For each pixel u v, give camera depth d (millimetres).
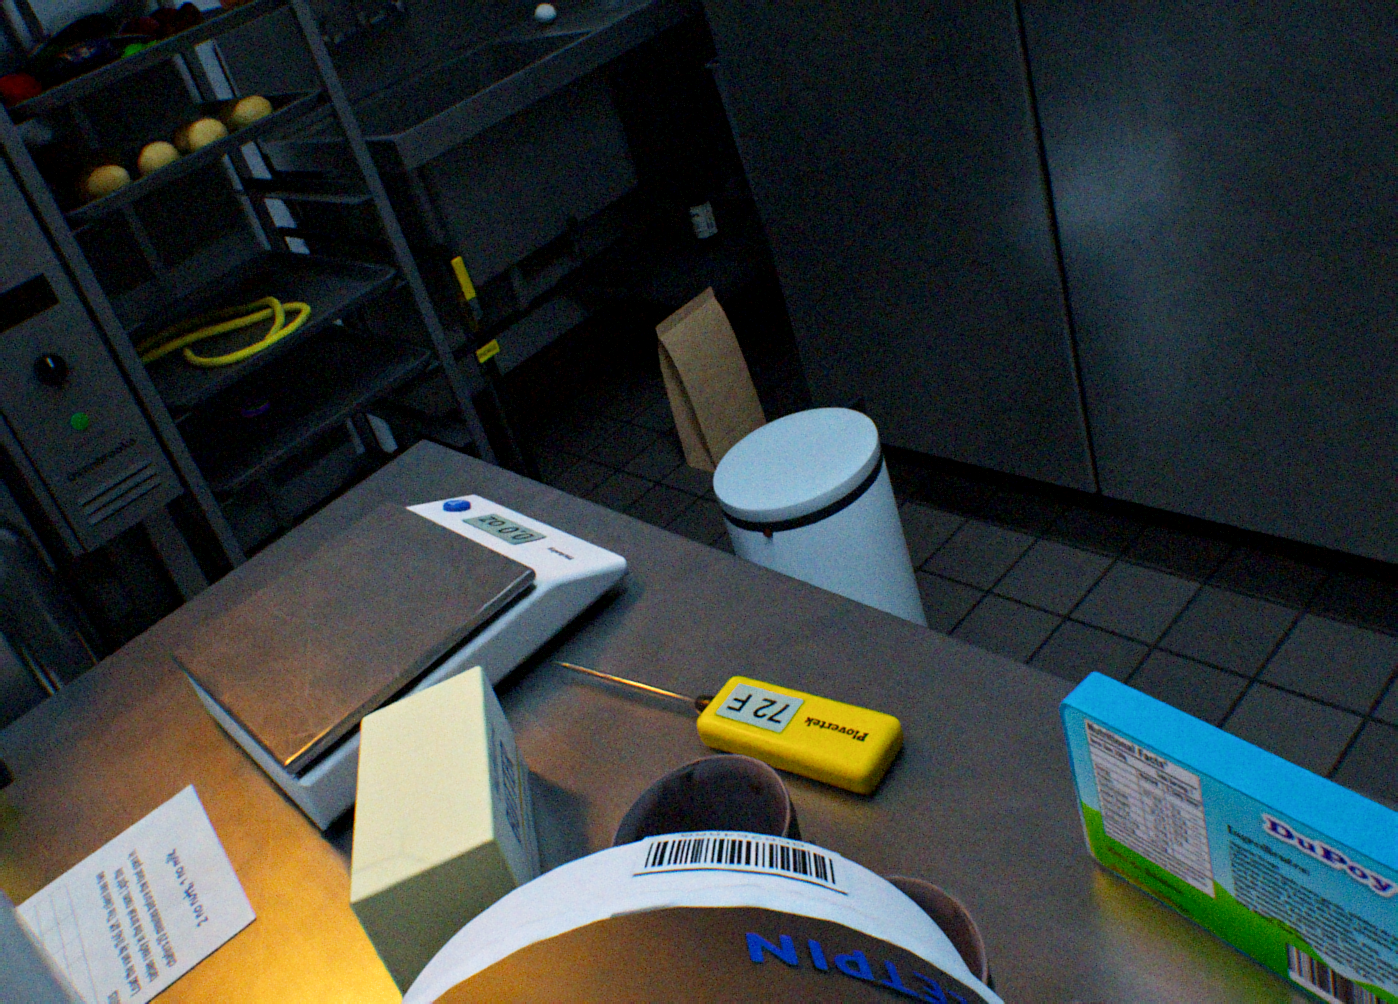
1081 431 1958
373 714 608
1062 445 2004
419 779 553
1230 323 1658
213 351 2230
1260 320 1622
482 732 566
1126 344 1806
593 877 137
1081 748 451
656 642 700
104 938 643
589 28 2596
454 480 968
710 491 2717
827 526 1719
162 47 1880
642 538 799
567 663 692
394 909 508
